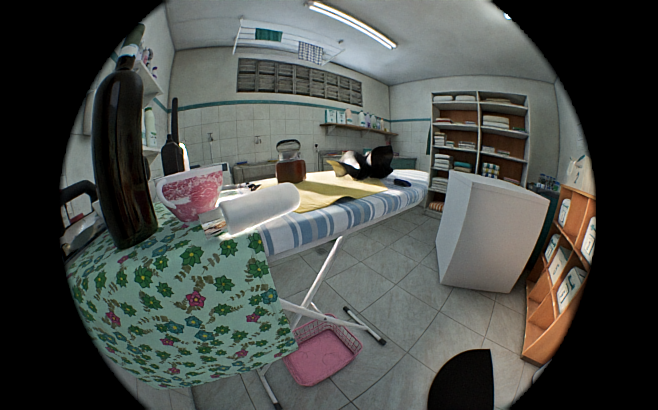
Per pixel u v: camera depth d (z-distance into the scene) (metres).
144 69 0.254
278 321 0.182
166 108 0.931
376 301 1.007
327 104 2.049
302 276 1.280
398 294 1.043
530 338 0.277
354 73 2.098
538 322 0.307
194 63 0.924
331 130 2.109
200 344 0.119
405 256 1.469
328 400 0.421
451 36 0.732
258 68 1.392
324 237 0.206
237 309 0.142
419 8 0.519
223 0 0.363
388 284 1.151
